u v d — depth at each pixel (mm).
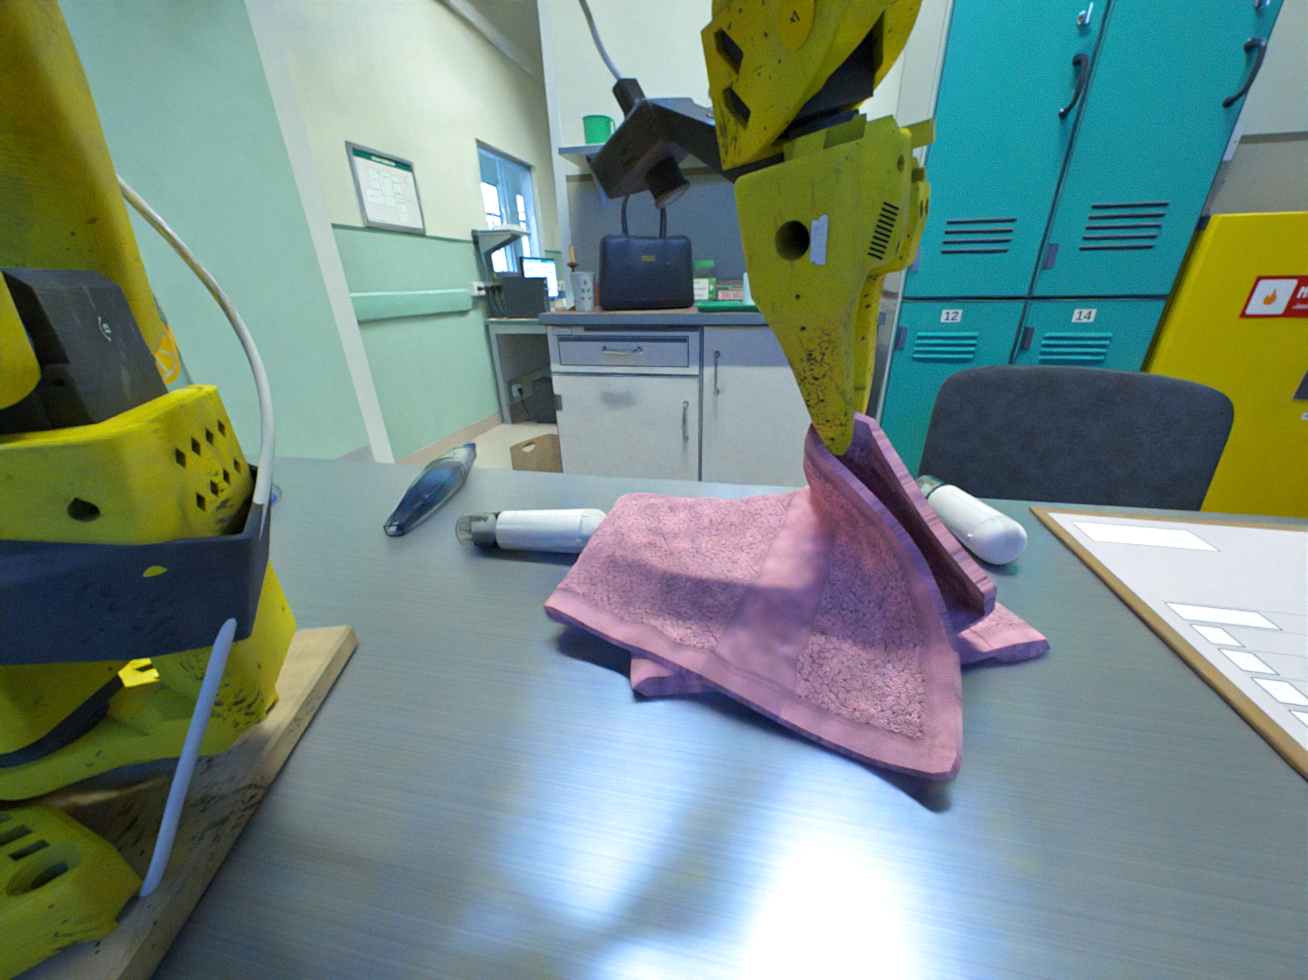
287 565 259
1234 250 1076
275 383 1821
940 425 1085
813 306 139
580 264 1780
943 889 118
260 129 1708
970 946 108
